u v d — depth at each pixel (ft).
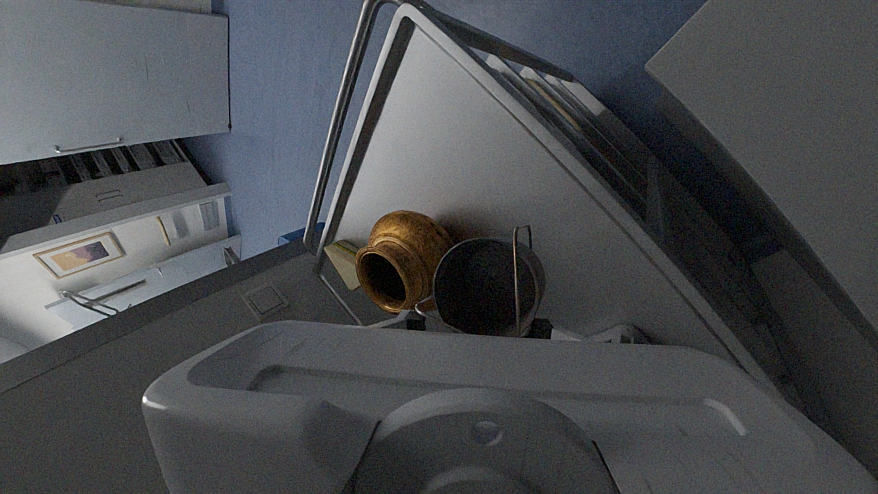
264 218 10.064
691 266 1.409
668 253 0.803
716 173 2.707
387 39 0.979
